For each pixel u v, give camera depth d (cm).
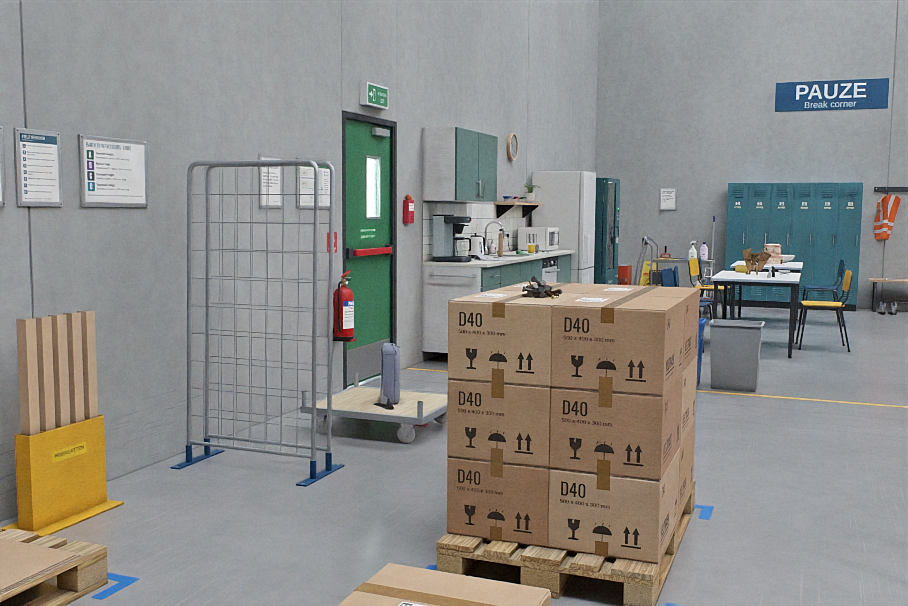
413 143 787.3
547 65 1161.8
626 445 319.1
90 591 326.3
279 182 591.2
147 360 482.3
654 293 373.1
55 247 420.2
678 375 347.7
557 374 325.9
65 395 400.0
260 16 564.9
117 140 452.8
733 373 702.6
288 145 601.4
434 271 812.2
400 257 772.9
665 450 323.9
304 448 483.2
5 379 397.3
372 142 721.3
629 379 316.4
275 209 590.4
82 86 431.2
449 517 347.1
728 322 725.1
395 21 743.4
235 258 551.8
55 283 421.2
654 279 1357.7
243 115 552.9
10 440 401.3
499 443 336.7
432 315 817.0
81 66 430.1
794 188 1285.4
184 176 503.8
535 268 947.0
